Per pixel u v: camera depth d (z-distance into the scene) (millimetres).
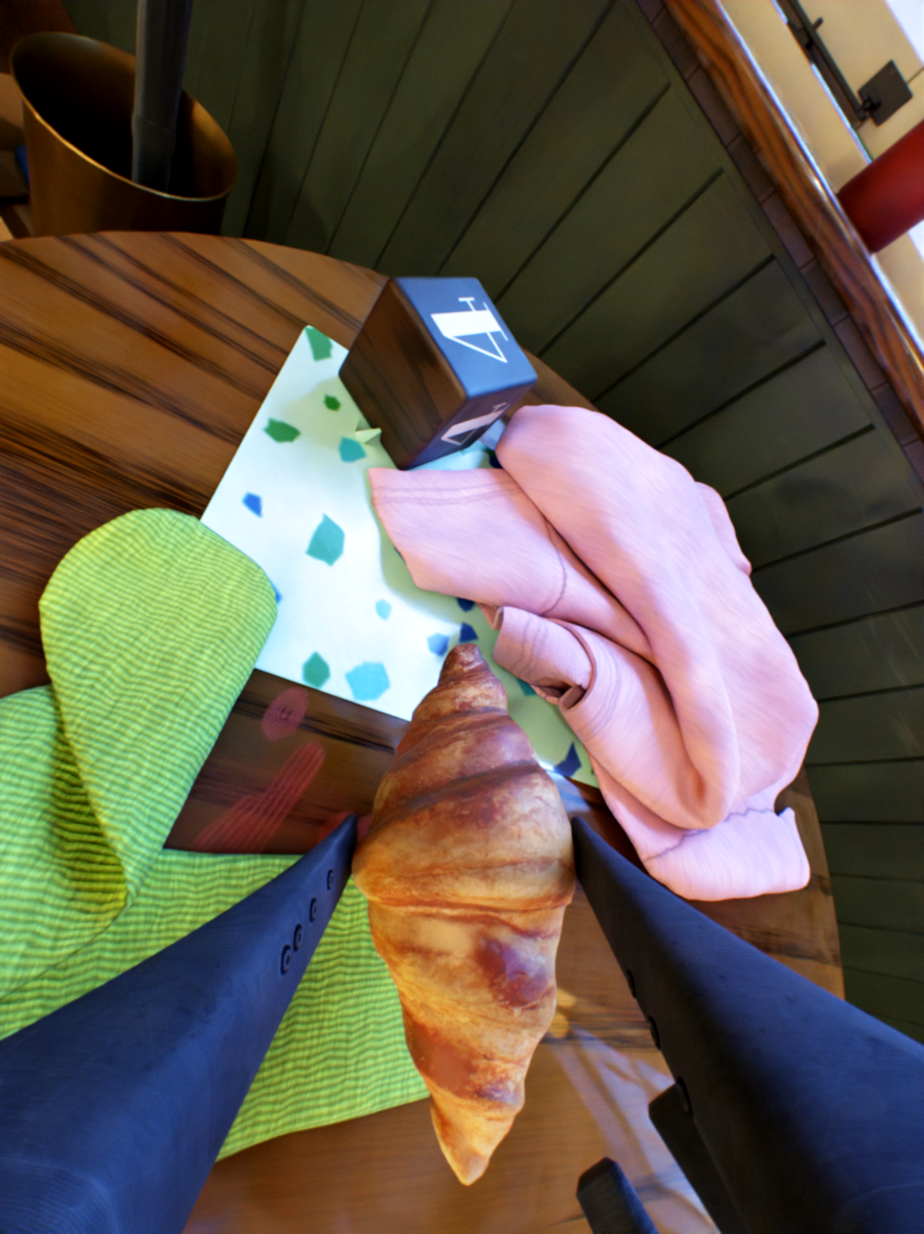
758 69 365
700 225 479
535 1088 183
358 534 218
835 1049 59
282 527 198
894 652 531
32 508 152
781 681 291
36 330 169
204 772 156
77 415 168
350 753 185
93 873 126
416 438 222
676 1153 101
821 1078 55
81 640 142
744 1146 56
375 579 215
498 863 122
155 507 173
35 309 171
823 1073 56
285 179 781
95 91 580
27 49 499
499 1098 114
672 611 239
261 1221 129
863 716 580
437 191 632
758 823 296
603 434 275
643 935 90
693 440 569
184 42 555
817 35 444
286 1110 136
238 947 82
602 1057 203
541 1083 185
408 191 657
